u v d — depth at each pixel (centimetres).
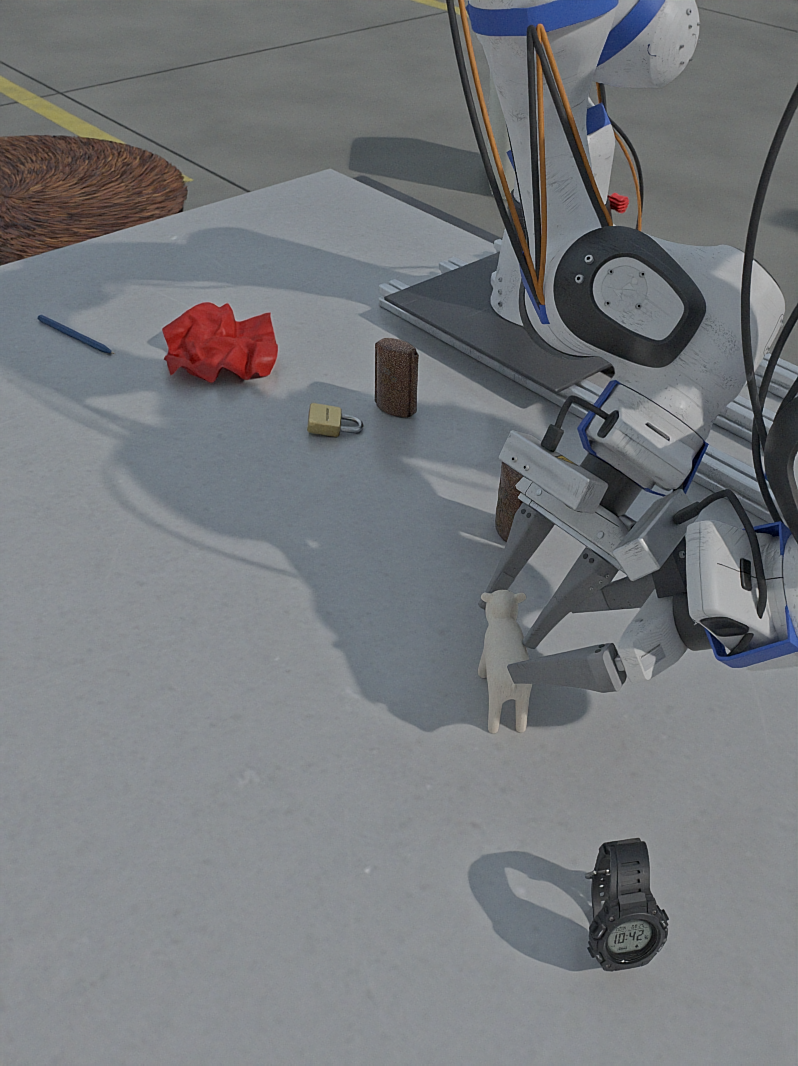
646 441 74.4
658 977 68.6
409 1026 65.9
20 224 166.2
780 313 79.0
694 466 82.3
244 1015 66.2
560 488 76.5
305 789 79.6
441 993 67.5
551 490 77.2
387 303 138.1
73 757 81.4
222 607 94.7
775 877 74.5
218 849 75.4
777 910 72.5
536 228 78.3
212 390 122.8
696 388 78.5
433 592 96.8
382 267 148.7
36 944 69.6
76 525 103.2
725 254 78.3
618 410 77.5
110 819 77.2
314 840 76.1
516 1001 67.2
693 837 77.0
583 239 76.8
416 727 84.4
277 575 98.1
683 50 105.6
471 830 77.0
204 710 85.3
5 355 128.0
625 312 75.8
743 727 85.1
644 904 64.9
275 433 116.2
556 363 122.0
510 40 75.3
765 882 74.2
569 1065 64.2
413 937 70.5
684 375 78.4
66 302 138.8
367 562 99.8
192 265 148.0
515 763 81.8
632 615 94.9
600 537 79.9
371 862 74.8
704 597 64.9
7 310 136.8
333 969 68.6
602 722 85.2
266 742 82.9
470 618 94.2
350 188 170.9
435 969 68.8
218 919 71.2
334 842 76.0
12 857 74.6
